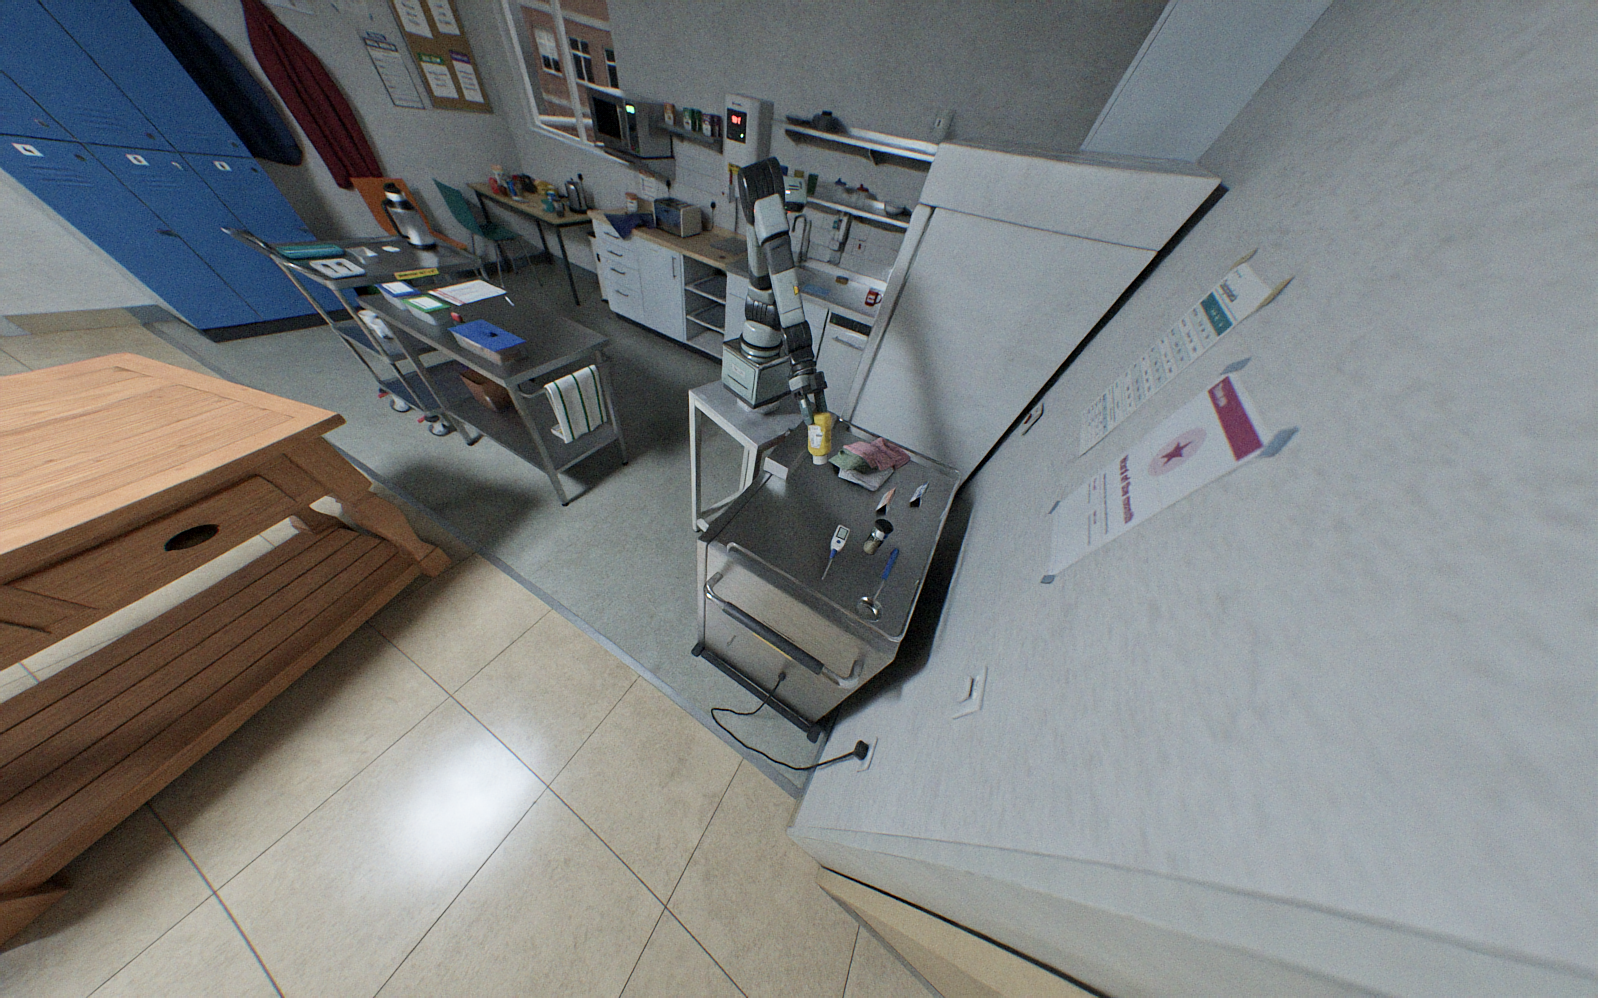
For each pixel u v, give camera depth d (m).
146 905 1.248
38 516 1.021
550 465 2.066
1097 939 0.373
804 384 0.970
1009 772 0.491
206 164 2.605
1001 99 2.171
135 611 1.731
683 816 1.438
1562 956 0.192
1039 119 2.144
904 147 2.392
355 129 3.186
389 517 1.638
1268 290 0.563
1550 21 0.478
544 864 1.328
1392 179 0.507
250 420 1.291
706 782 1.510
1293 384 0.435
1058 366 1.196
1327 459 0.359
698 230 3.302
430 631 1.768
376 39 3.174
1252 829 0.273
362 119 3.255
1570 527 0.243
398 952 1.204
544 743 1.537
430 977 1.181
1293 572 0.329
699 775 1.522
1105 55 1.960
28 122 2.270
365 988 1.167
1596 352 0.279
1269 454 0.404
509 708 1.602
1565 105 0.401
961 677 0.719
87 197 2.420
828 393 3.170
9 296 2.645
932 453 1.595
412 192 3.614
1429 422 0.318
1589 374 0.275
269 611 1.651
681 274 3.244
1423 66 0.600
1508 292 0.335
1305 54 1.015
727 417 1.456
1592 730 0.208
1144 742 0.358
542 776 1.471
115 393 1.298
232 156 2.656
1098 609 0.495
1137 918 0.306
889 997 1.242
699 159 3.150
